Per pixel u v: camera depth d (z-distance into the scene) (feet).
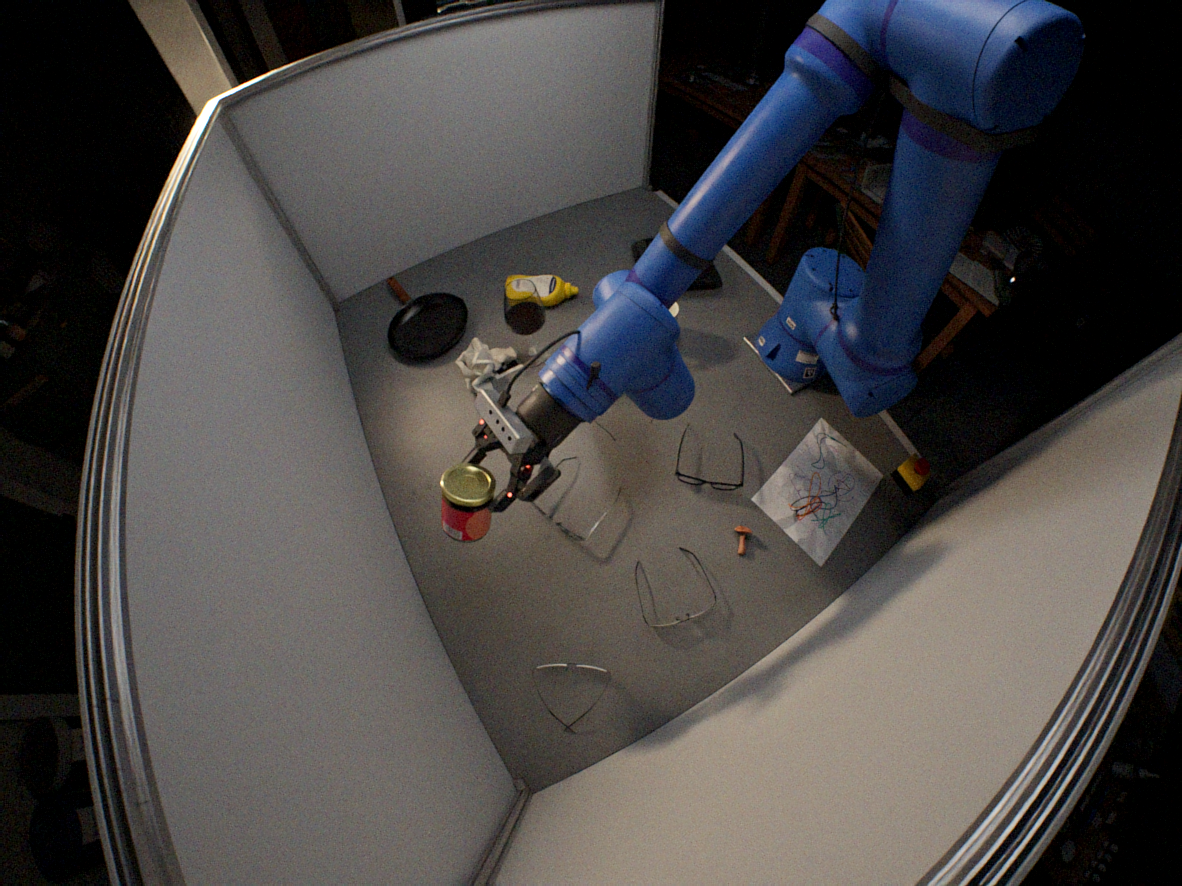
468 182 3.480
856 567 2.606
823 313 2.527
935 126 0.914
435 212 3.566
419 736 1.455
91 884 2.143
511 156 3.465
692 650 2.418
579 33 2.677
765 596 2.551
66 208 5.199
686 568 2.648
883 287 1.684
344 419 2.721
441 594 2.571
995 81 0.638
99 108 6.468
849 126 5.742
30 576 3.312
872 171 4.573
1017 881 0.281
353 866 0.692
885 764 0.714
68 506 4.350
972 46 0.639
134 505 0.671
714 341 3.448
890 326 1.847
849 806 0.660
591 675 2.361
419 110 2.676
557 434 1.759
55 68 5.265
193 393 1.064
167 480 0.816
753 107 6.110
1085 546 0.777
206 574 0.829
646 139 3.938
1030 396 6.262
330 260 3.335
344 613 1.482
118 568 0.521
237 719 0.681
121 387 0.678
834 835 0.602
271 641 0.960
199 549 0.843
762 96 6.459
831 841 0.591
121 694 0.420
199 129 1.491
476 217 3.855
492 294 3.702
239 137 2.026
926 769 0.604
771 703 1.574
